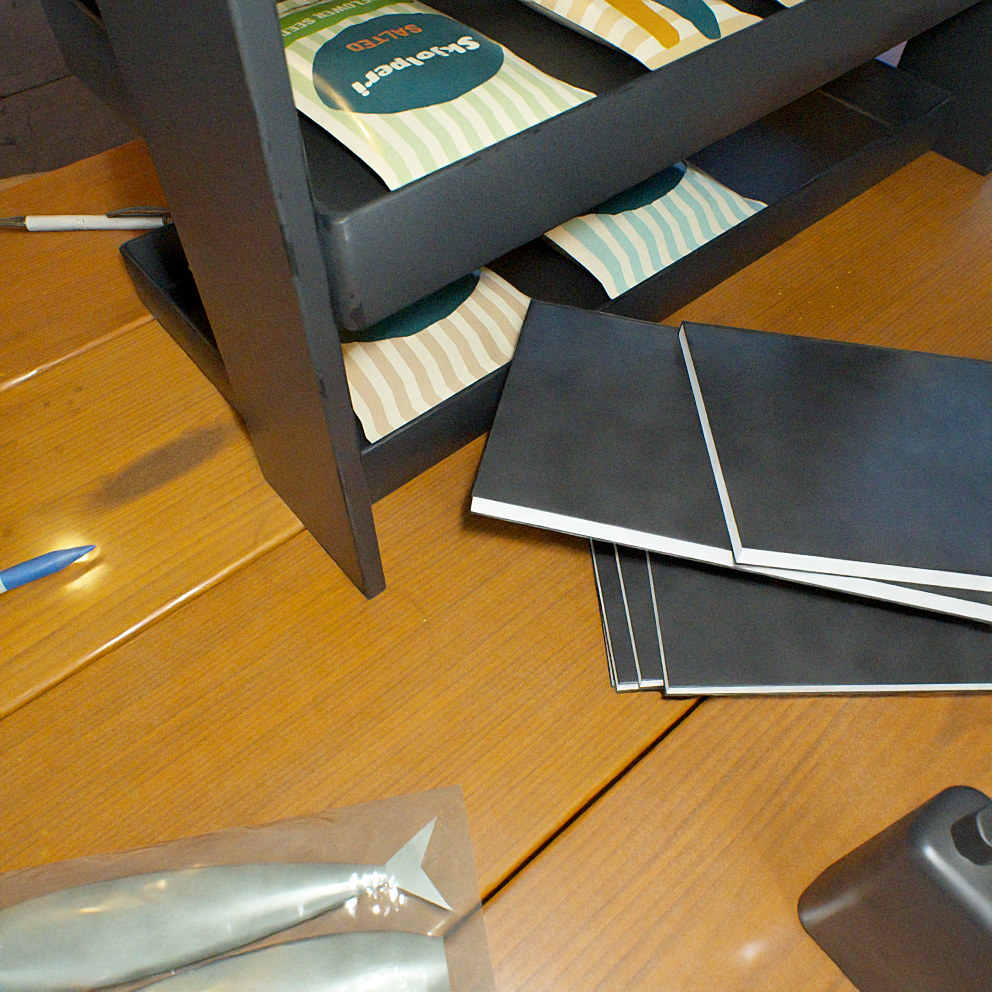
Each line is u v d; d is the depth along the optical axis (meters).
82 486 0.451
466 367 0.469
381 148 0.310
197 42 0.211
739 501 0.328
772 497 0.333
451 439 0.451
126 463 0.461
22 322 0.526
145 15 0.229
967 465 0.367
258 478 0.456
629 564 0.393
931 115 0.605
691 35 0.370
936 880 0.235
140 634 0.399
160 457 0.463
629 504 0.332
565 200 0.302
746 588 0.376
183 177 0.280
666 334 0.440
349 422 0.309
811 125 0.664
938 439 0.380
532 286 0.544
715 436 0.360
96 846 0.342
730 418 0.372
